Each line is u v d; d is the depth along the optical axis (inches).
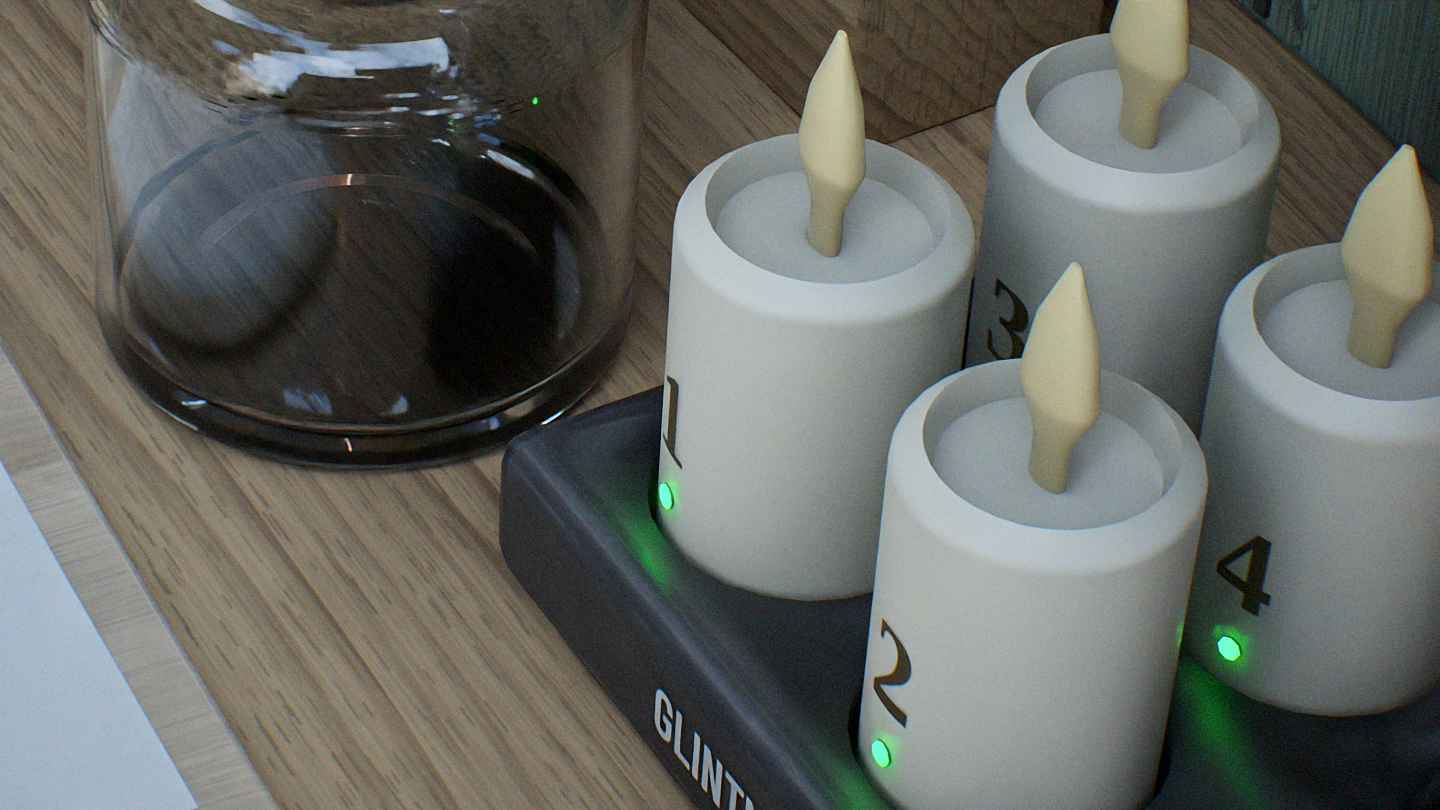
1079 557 23.32
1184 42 26.04
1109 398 24.50
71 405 29.26
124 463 28.79
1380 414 24.30
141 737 26.39
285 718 26.87
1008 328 27.01
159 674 26.87
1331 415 24.35
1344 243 24.72
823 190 25.30
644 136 31.99
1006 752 24.17
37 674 26.81
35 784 26.02
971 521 23.46
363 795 26.35
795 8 31.78
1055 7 32.18
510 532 27.64
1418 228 24.26
